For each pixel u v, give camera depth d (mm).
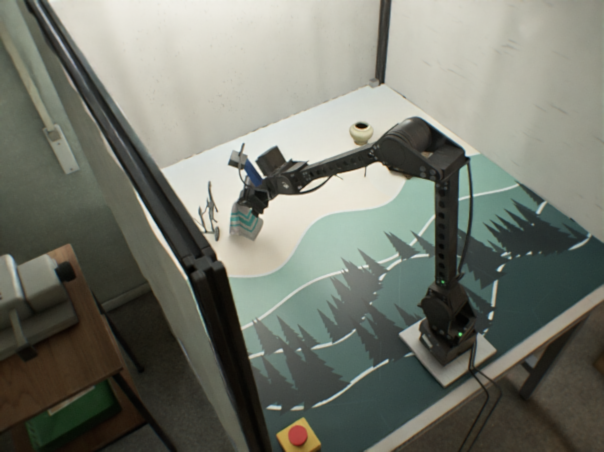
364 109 1903
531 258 1406
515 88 1476
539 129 1459
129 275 2330
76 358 1310
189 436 1981
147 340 2275
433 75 1754
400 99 1937
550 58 1329
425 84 1816
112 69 1427
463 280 1367
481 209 1538
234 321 501
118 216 1224
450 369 1184
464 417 1985
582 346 2163
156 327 2318
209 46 1537
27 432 1533
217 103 1681
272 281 1392
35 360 1311
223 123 1745
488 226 1491
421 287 1358
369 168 1682
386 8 1772
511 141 1572
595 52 1220
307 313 1319
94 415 1495
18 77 1546
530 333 1252
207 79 1604
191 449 1947
